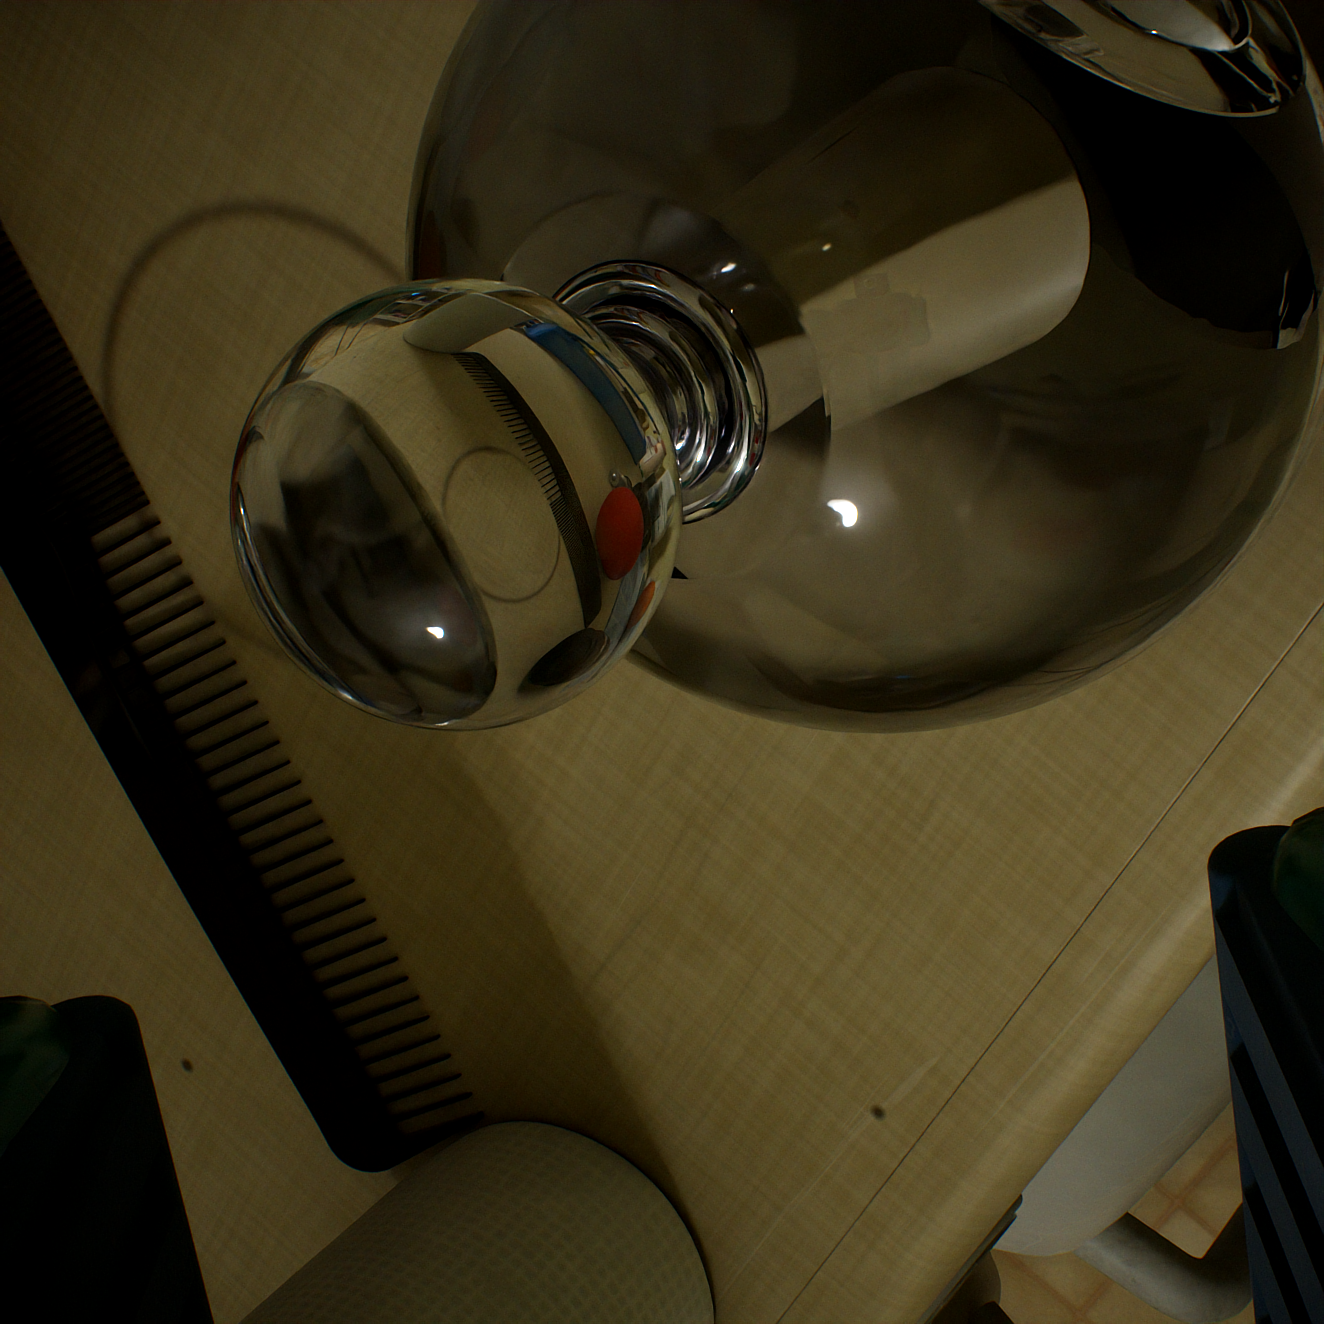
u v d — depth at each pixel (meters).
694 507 0.221
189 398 0.349
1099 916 0.308
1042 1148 0.326
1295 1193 0.095
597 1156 0.354
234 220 0.336
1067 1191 0.680
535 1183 0.348
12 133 0.349
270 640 0.356
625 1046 0.350
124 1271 0.101
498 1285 0.334
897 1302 0.343
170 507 0.357
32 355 0.358
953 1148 0.330
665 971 0.342
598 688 0.332
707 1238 0.354
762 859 0.329
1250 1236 0.106
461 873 0.354
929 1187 0.333
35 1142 0.096
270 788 0.365
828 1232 0.344
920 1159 0.333
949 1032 0.324
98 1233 0.097
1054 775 0.305
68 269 0.352
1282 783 0.292
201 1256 0.406
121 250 0.346
